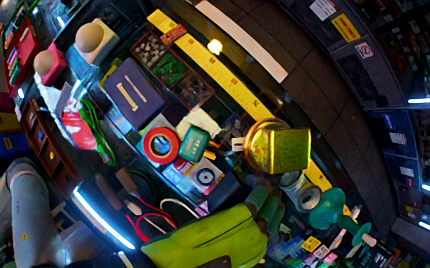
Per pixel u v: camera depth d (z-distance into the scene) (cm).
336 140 129.6
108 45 23.4
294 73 125.4
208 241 9.8
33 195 10.7
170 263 8.3
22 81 23.0
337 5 75.7
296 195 23.1
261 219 12.4
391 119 94.0
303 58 125.7
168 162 24.9
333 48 110.9
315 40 123.2
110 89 23.3
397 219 144.8
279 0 111.7
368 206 137.0
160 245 9.2
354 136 131.3
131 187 23.9
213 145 25.0
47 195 15.4
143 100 23.7
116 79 23.3
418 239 70.5
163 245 9.2
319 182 28.5
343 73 119.4
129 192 23.7
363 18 65.0
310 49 126.1
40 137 23.6
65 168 25.1
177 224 26.5
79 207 25.5
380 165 136.2
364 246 30.3
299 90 125.9
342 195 28.1
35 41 21.7
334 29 95.0
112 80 23.2
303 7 101.7
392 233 141.4
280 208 16.2
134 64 23.6
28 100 22.4
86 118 23.6
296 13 112.9
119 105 23.4
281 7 121.4
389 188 140.1
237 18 121.4
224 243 10.2
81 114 23.2
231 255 9.8
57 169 24.0
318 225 28.1
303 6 100.8
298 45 125.2
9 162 64.5
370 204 137.2
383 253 21.2
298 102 126.1
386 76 78.5
